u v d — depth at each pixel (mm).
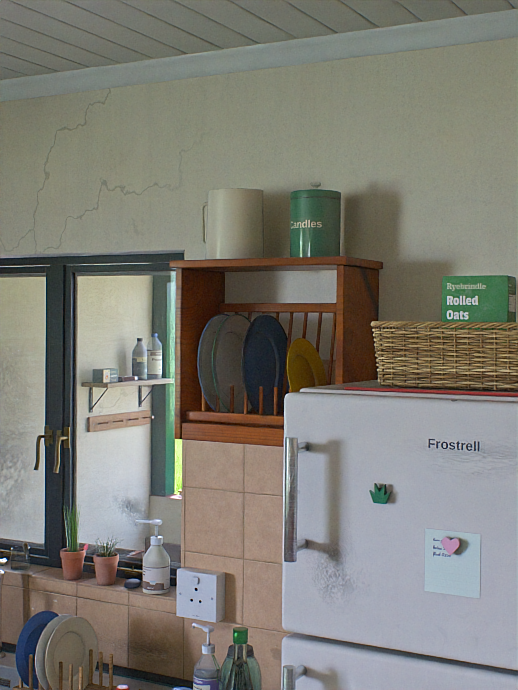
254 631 2557
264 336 2424
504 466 1583
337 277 2213
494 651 1594
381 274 2386
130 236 2725
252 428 2323
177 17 2263
